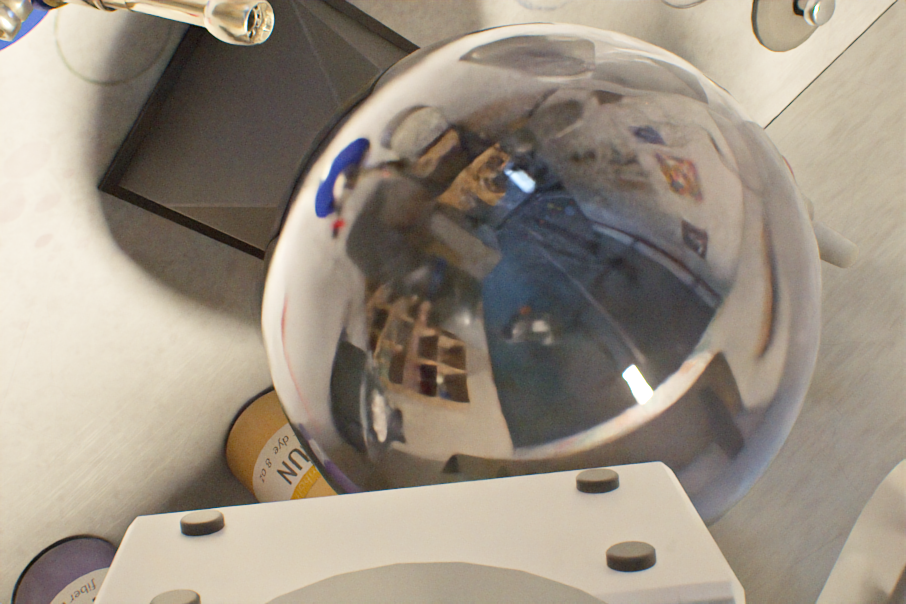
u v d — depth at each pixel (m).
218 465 0.786
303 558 0.202
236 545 0.210
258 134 0.637
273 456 0.751
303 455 0.742
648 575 0.186
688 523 0.202
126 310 0.710
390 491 0.226
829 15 0.882
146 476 0.760
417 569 0.163
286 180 0.625
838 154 0.900
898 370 0.798
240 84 0.648
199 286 0.729
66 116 0.648
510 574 0.164
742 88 0.907
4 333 0.676
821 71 0.945
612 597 0.182
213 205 0.642
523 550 0.198
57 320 0.689
